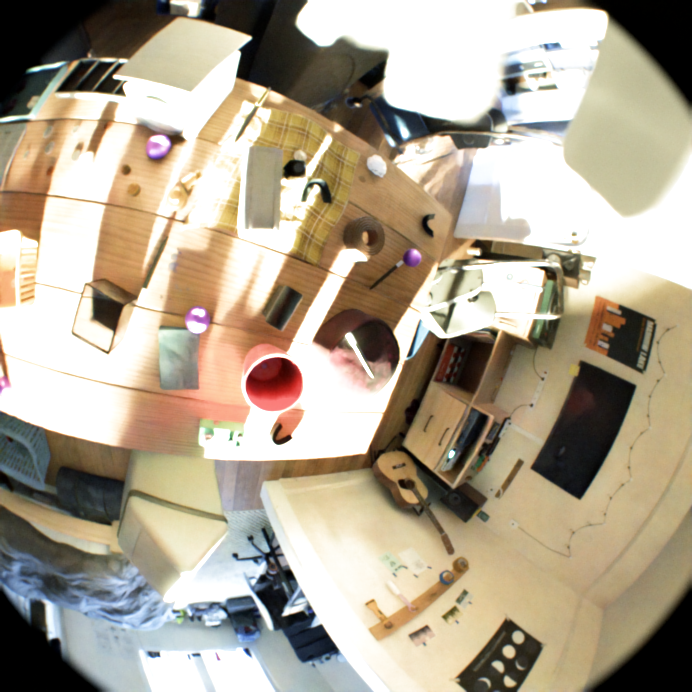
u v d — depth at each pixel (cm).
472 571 103.1
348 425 62.6
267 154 27.7
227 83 19.0
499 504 151.3
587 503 90.7
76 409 25.4
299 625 178.9
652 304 72.9
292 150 33.7
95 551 48.6
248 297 39.7
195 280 33.9
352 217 44.6
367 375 47.4
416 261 51.5
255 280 39.4
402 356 64.8
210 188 29.7
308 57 30.5
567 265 115.6
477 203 147.9
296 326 46.3
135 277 28.0
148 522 41.4
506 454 161.1
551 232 100.8
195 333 35.0
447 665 36.1
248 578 127.0
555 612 48.1
